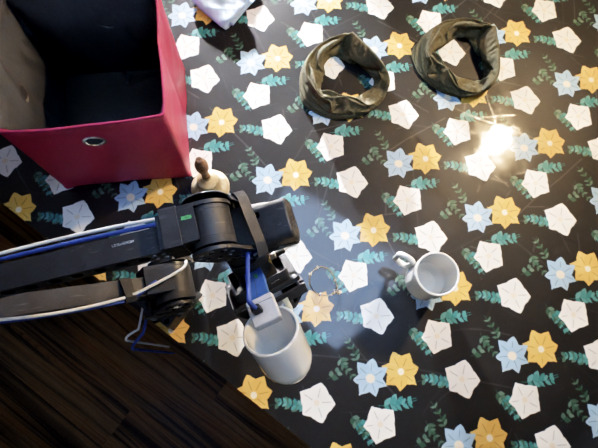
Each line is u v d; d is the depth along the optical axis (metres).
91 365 1.680
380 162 1.110
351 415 0.966
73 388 1.659
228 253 0.612
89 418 1.636
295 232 0.649
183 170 1.041
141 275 0.837
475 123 1.146
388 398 0.977
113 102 1.109
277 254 0.736
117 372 1.678
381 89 1.131
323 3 1.215
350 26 1.201
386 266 1.047
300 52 1.175
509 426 0.973
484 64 1.182
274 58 1.168
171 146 0.927
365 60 1.137
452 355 1.004
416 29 1.206
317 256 1.046
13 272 0.582
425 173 1.107
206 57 1.161
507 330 1.023
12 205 1.047
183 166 1.024
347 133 1.125
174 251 0.600
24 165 1.071
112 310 1.731
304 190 1.084
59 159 0.912
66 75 1.117
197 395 1.670
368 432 0.959
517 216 1.090
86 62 1.079
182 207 0.595
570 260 1.068
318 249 1.051
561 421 0.980
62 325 1.711
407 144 1.124
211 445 1.631
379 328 1.012
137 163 0.978
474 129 1.141
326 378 0.982
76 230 1.039
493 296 1.040
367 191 1.090
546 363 1.008
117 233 0.647
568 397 0.992
